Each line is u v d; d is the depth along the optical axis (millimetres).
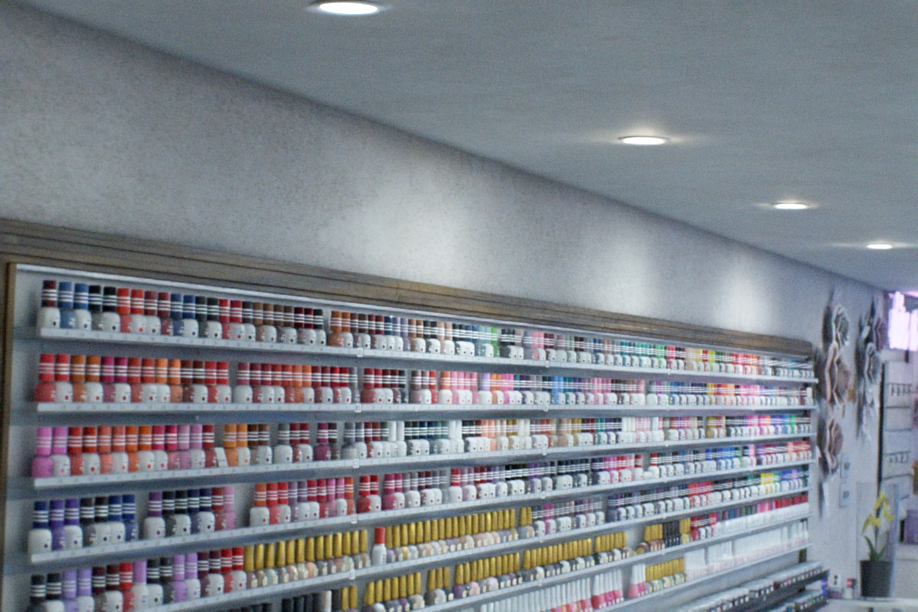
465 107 3401
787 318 6970
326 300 3411
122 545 2726
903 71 2867
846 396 7509
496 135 3773
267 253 3245
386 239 3694
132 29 2734
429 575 3840
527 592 4442
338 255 3500
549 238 4562
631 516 5067
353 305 3515
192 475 2905
